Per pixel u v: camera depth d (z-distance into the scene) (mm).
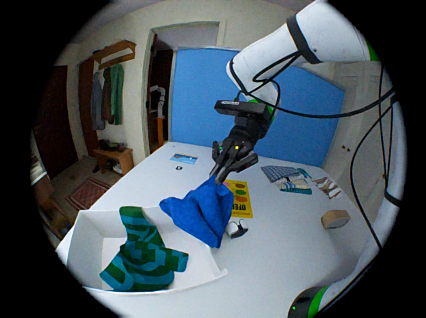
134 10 545
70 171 1171
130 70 985
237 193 483
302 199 470
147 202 367
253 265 224
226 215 277
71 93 983
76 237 93
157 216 235
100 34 630
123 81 1045
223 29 764
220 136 834
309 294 99
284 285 159
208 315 101
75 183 1031
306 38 96
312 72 525
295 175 555
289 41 125
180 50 593
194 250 249
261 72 181
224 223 276
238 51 568
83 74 971
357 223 281
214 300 137
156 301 108
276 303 117
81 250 88
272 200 461
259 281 181
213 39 1734
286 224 348
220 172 258
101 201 300
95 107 1062
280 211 406
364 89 436
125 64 943
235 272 207
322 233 290
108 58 870
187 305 118
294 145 786
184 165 622
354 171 620
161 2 548
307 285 139
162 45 1926
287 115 705
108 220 181
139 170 517
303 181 552
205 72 655
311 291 106
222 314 105
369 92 393
